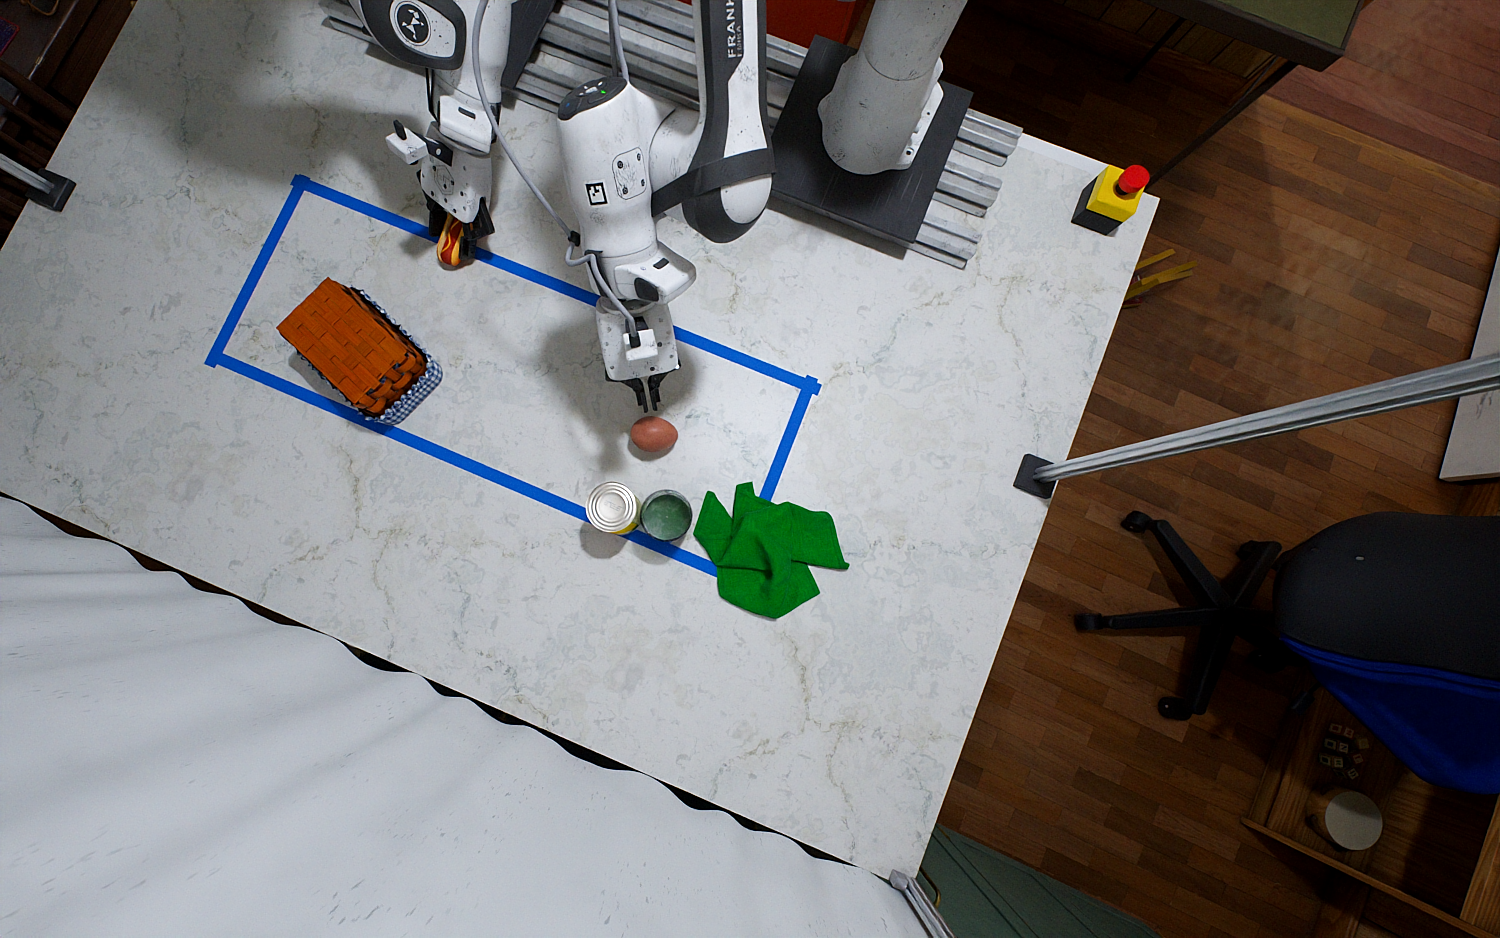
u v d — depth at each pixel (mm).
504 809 555
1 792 354
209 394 805
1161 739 1510
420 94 845
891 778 747
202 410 803
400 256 821
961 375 796
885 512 779
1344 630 964
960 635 763
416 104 843
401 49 548
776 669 761
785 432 791
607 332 584
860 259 814
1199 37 1562
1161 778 1501
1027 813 1496
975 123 795
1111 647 1534
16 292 822
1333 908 1442
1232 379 1599
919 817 742
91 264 825
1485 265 1623
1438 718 961
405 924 377
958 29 1708
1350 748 1427
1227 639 1379
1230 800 1494
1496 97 1670
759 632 766
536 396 800
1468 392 346
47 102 914
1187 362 1605
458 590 775
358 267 820
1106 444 1586
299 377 806
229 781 436
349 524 785
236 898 347
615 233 486
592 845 553
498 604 773
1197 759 1504
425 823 478
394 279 818
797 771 749
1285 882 1473
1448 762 970
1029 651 1535
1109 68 1691
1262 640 1390
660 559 776
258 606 1567
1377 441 1579
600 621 769
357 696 640
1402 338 1605
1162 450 559
